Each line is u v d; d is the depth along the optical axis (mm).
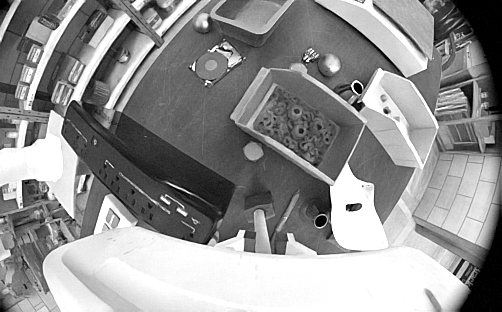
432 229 688
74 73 729
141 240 75
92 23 598
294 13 238
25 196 698
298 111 221
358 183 238
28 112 473
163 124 287
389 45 175
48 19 291
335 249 256
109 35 742
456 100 488
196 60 265
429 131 161
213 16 203
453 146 655
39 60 410
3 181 151
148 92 288
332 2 190
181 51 274
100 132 159
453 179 596
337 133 242
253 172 270
